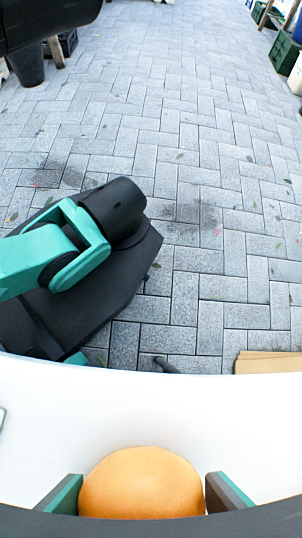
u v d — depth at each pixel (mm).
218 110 1279
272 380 131
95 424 114
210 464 113
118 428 115
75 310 696
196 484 78
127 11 1718
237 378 133
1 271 439
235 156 1170
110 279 735
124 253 765
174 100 1262
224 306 929
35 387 116
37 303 687
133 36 1512
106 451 110
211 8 2000
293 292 977
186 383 126
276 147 1242
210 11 1946
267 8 1630
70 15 155
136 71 1329
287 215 1096
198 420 120
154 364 833
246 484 109
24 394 114
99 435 112
